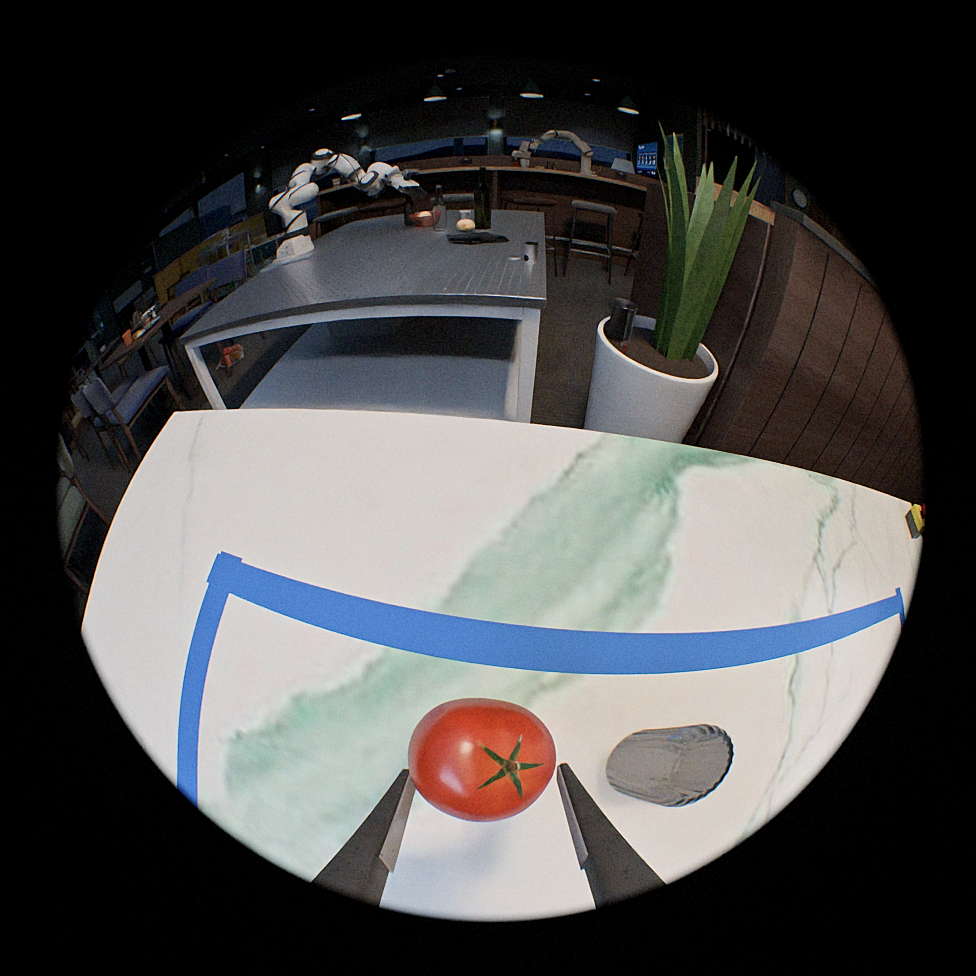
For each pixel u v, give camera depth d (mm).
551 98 2461
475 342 1493
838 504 359
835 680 194
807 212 1351
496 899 110
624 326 810
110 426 1045
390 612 294
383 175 1076
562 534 345
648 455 410
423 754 105
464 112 2874
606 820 72
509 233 1207
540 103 2591
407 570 320
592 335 2022
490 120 3023
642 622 286
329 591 303
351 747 215
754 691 225
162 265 2429
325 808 169
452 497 371
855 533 322
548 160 2307
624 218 2699
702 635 272
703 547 331
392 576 316
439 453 409
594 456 408
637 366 726
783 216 312
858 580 271
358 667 261
